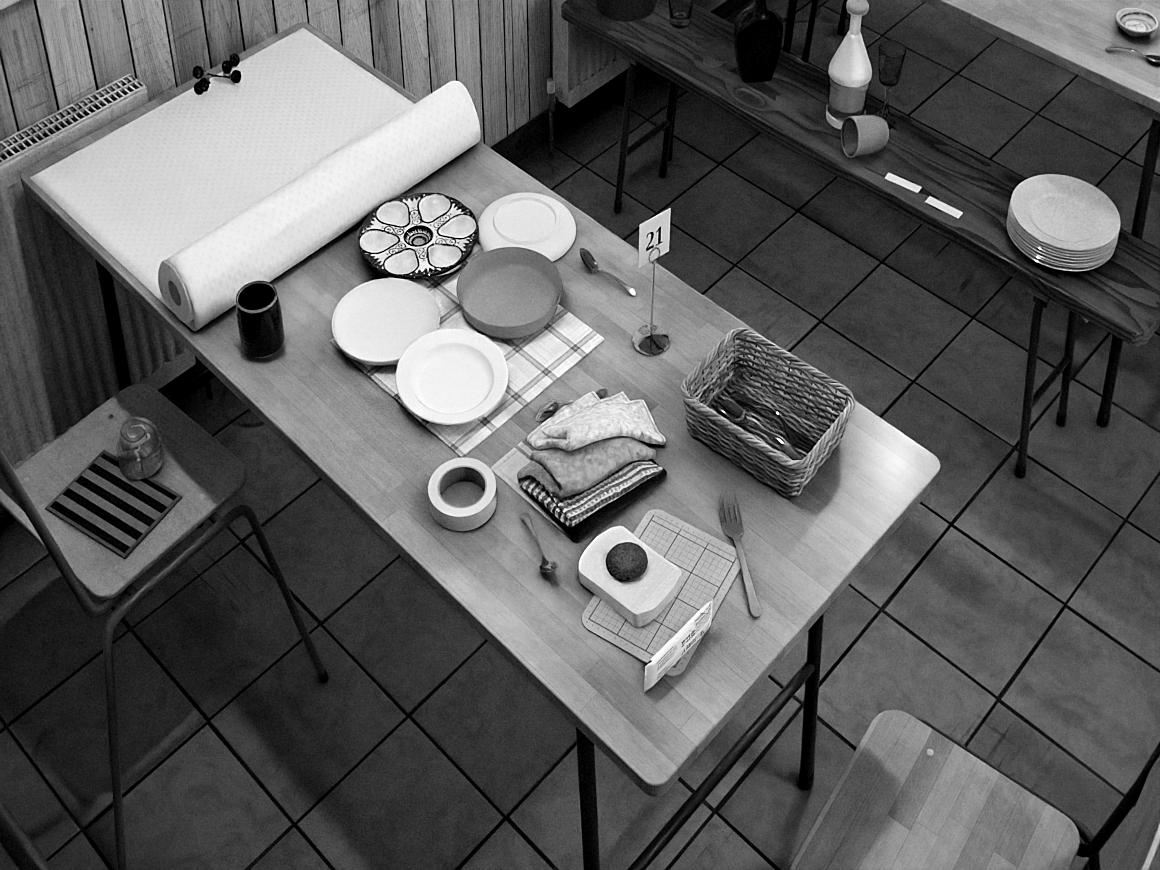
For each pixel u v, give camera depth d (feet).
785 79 11.968
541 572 7.002
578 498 7.199
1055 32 10.552
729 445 7.449
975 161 11.168
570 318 8.293
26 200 9.576
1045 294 10.194
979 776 7.411
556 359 8.050
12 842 4.957
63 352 10.262
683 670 6.601
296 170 9.299
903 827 7.206
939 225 10.642
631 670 6.605
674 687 6.541
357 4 11.646
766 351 7.791
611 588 6.834
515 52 13.381
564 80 13.682
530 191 9.158
